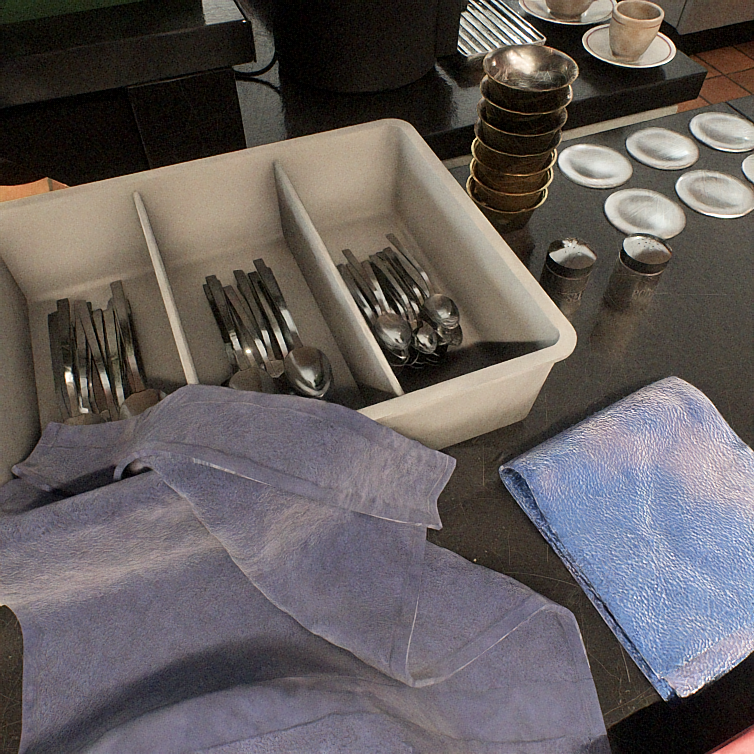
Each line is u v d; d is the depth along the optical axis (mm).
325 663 396
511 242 676
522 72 611
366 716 351
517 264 509
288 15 756
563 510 474
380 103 804
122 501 377
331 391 532
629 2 845
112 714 384
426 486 477
